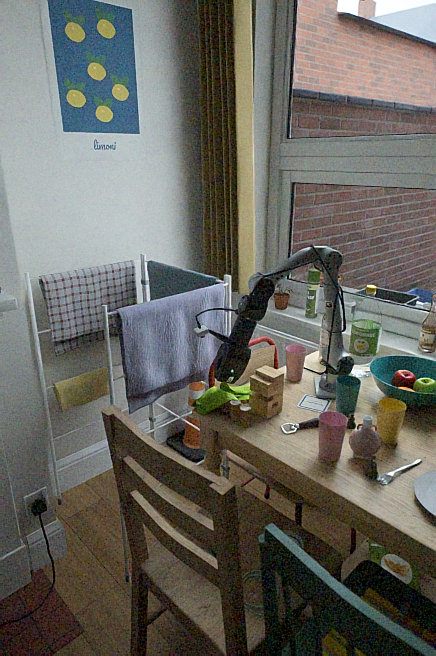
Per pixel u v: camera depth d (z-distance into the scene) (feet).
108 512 6.853
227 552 2.883
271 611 3.007
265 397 4.677
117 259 6.909
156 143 6.860
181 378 5.404
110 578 5.798
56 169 5.952
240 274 7.351
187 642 5.049
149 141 6.771
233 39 6.178
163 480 3.122
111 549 6.217
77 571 5.897
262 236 7.632
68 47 5.678
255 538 4.464
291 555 2.595
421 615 3.741
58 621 5.258
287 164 7.059
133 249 7.057
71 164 6.068
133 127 6.535
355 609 2.279
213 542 3.032
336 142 6.392
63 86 5.751
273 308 7.487
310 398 5.039
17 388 5.135
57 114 5.784
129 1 6.047
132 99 6.418
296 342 6.998
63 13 5.545
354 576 4.073
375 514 3.433
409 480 3.791
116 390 7.531
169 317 5.052
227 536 2.837
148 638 5.091
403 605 3.815
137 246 7.093
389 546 3.558
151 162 6.884
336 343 4.938
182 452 8.120
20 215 5.793
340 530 6.532
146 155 6.788
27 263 6.005
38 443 5.495
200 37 6.595
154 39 6.423
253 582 4.011
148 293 7.469
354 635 2.328
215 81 6.643
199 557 3.254
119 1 5.959
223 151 6.881
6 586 5.498
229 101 6.559
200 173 7.568
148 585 4.204
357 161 6.235
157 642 5.050
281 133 7.036
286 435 4.387
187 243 7.760
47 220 6.040
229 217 7.280
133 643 4.507
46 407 6.419
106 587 5.680
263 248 7.727
